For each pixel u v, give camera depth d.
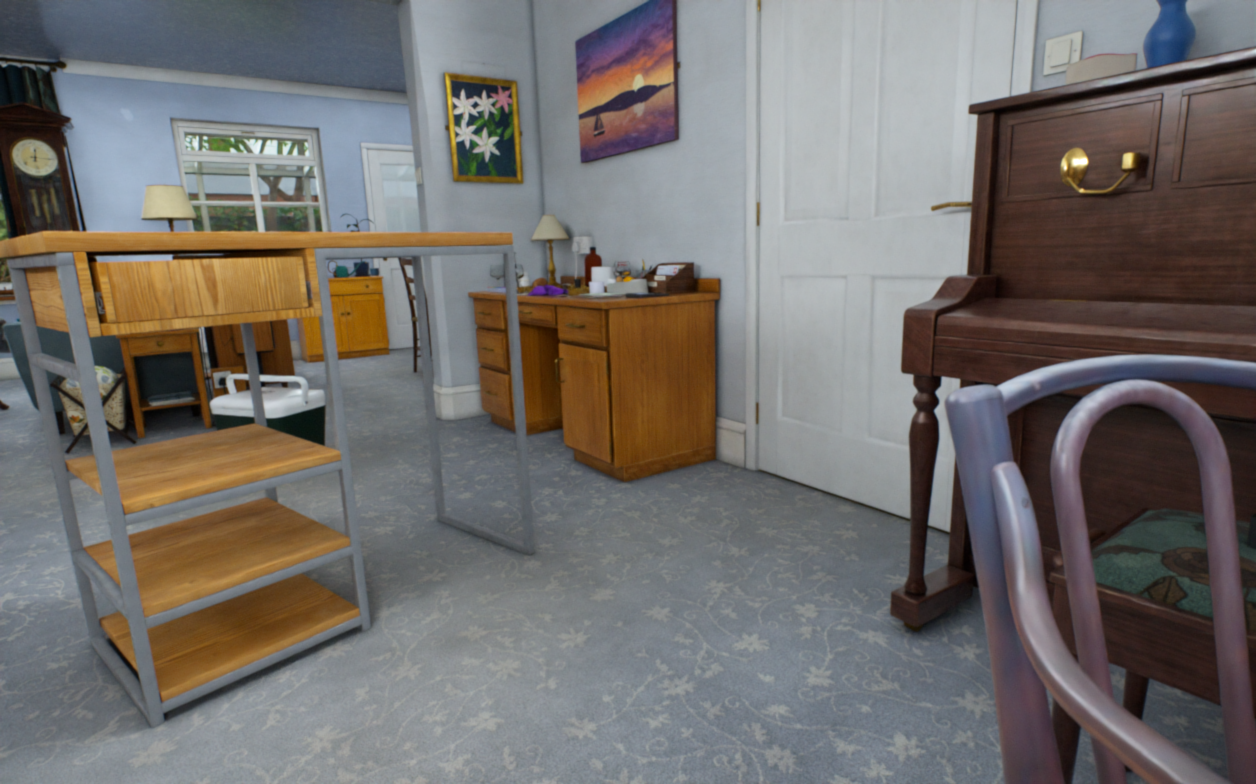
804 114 2.432
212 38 5.058
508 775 1.232
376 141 6.870
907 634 1.637
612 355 2.666
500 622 1.751
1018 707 0.542
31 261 1.342
